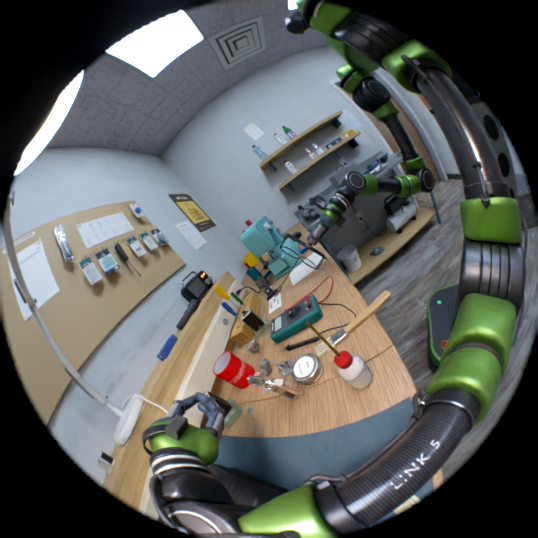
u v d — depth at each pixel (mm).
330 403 201
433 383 54
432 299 590
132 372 342
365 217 1634
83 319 261
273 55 641
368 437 106
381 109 256
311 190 1574
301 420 203
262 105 1152
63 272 229
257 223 745
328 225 431
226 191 1630
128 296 491
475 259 61
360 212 1580
